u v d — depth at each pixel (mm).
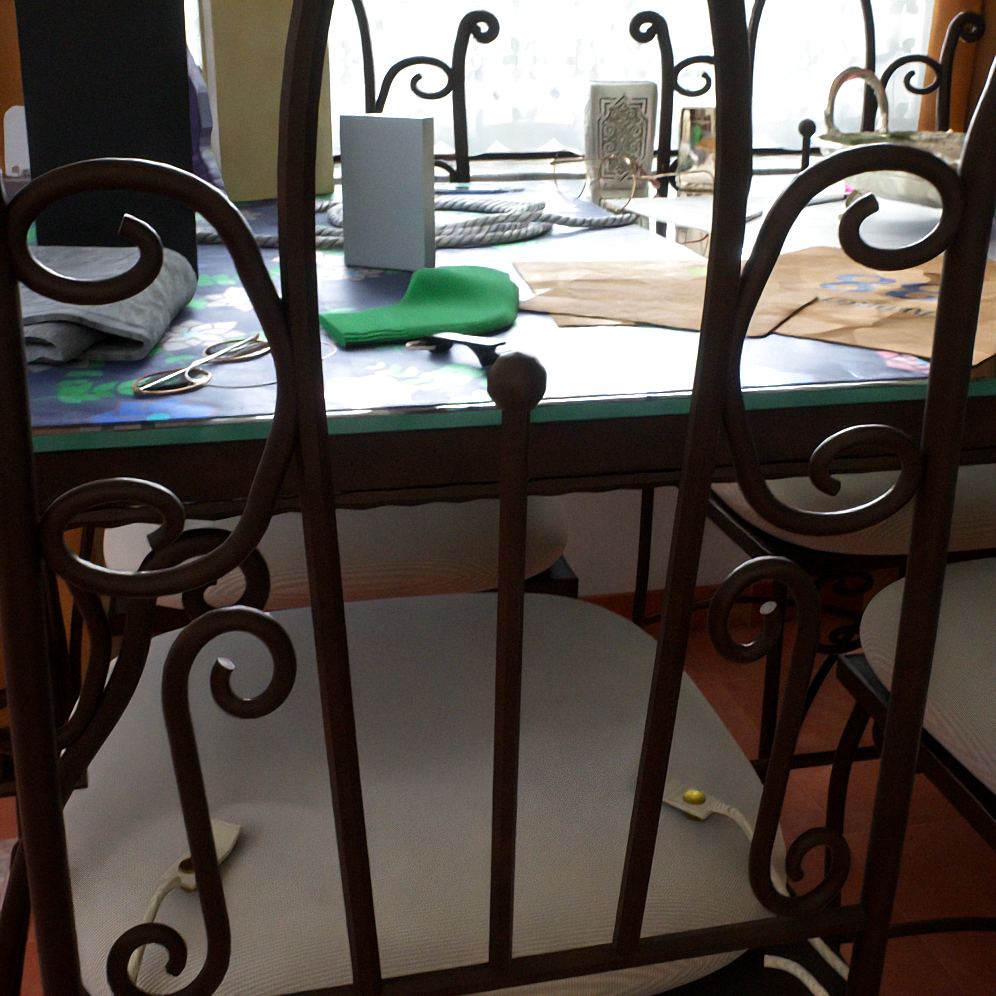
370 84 1468
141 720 824
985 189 498
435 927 657
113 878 691
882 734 1102
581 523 2036
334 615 508
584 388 675
